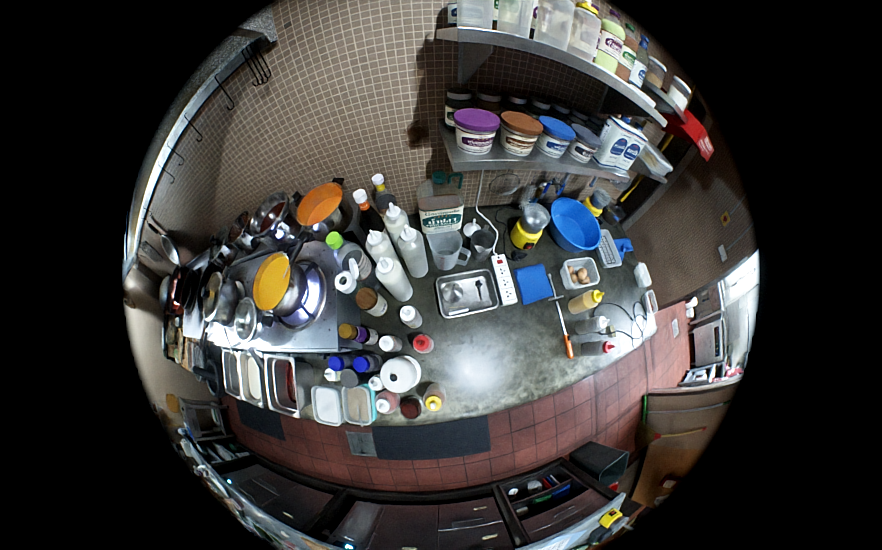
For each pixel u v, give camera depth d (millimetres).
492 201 908
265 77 175
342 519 471
